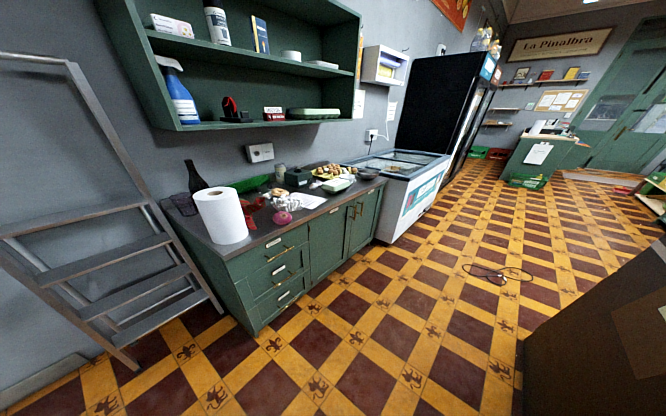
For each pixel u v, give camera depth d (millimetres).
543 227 2217
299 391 912
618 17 3490
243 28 907
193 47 660
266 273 930
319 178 1418
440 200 2846
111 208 771
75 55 630
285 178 1269
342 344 1096
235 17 871
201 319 1216
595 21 3635
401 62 1813
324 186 1162
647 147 3921
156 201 948
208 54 746
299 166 1528
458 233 2091
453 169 2854
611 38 3618
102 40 655
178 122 677
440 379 958
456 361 1028
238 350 1064
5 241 669
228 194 663
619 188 3255
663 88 3544
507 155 4959
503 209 2609
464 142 2630
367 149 2154
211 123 828
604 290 787
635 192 3017
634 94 3739
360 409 860
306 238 1038
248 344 1091
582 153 3244
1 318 744
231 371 979
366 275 1551
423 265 1657
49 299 715
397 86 2073
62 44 606
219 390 913
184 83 838
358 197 1279
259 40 849
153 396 891
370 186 1297
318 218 1043
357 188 1261
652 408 474
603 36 3651
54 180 701
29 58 516
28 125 621
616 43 3612
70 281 842
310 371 982
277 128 1257
